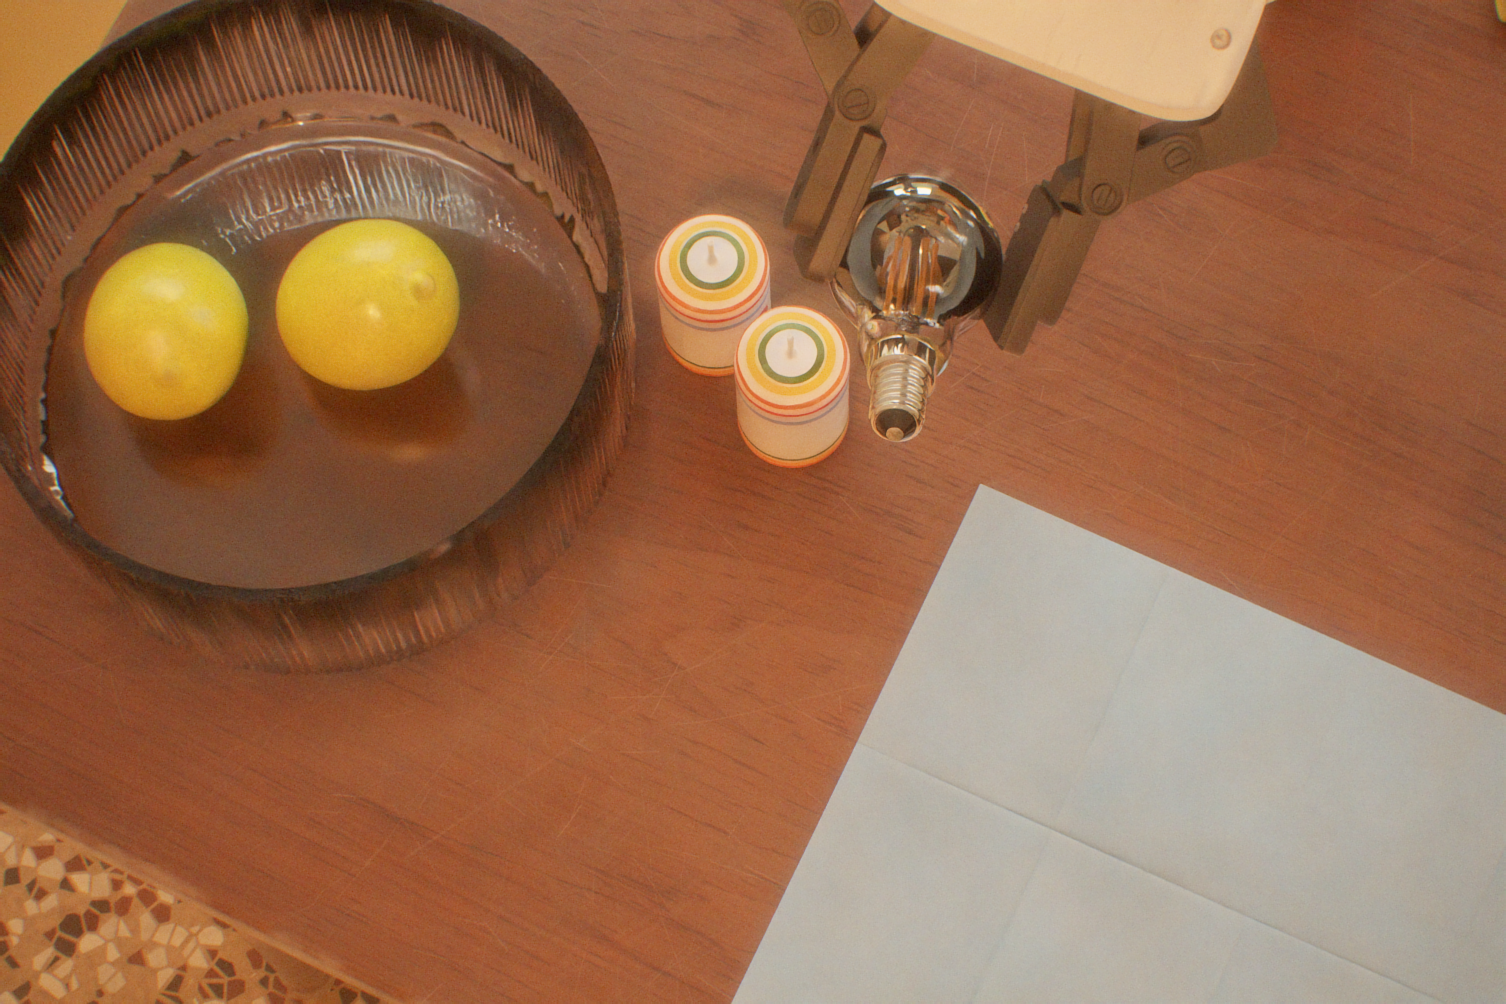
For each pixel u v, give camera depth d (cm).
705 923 111.0
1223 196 119.7
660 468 116.5
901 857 111.6
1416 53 121.6
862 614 114.6
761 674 113.9
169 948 186.9
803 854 111.7
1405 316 118.0
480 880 111.6
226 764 113.1
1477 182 119.8
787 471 116.4
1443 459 116.2
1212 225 119.3
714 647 114.3
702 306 112.3
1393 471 116.0
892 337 79.4
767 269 112.9
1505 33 121.8
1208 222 119.3
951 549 115.3
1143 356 117.6
